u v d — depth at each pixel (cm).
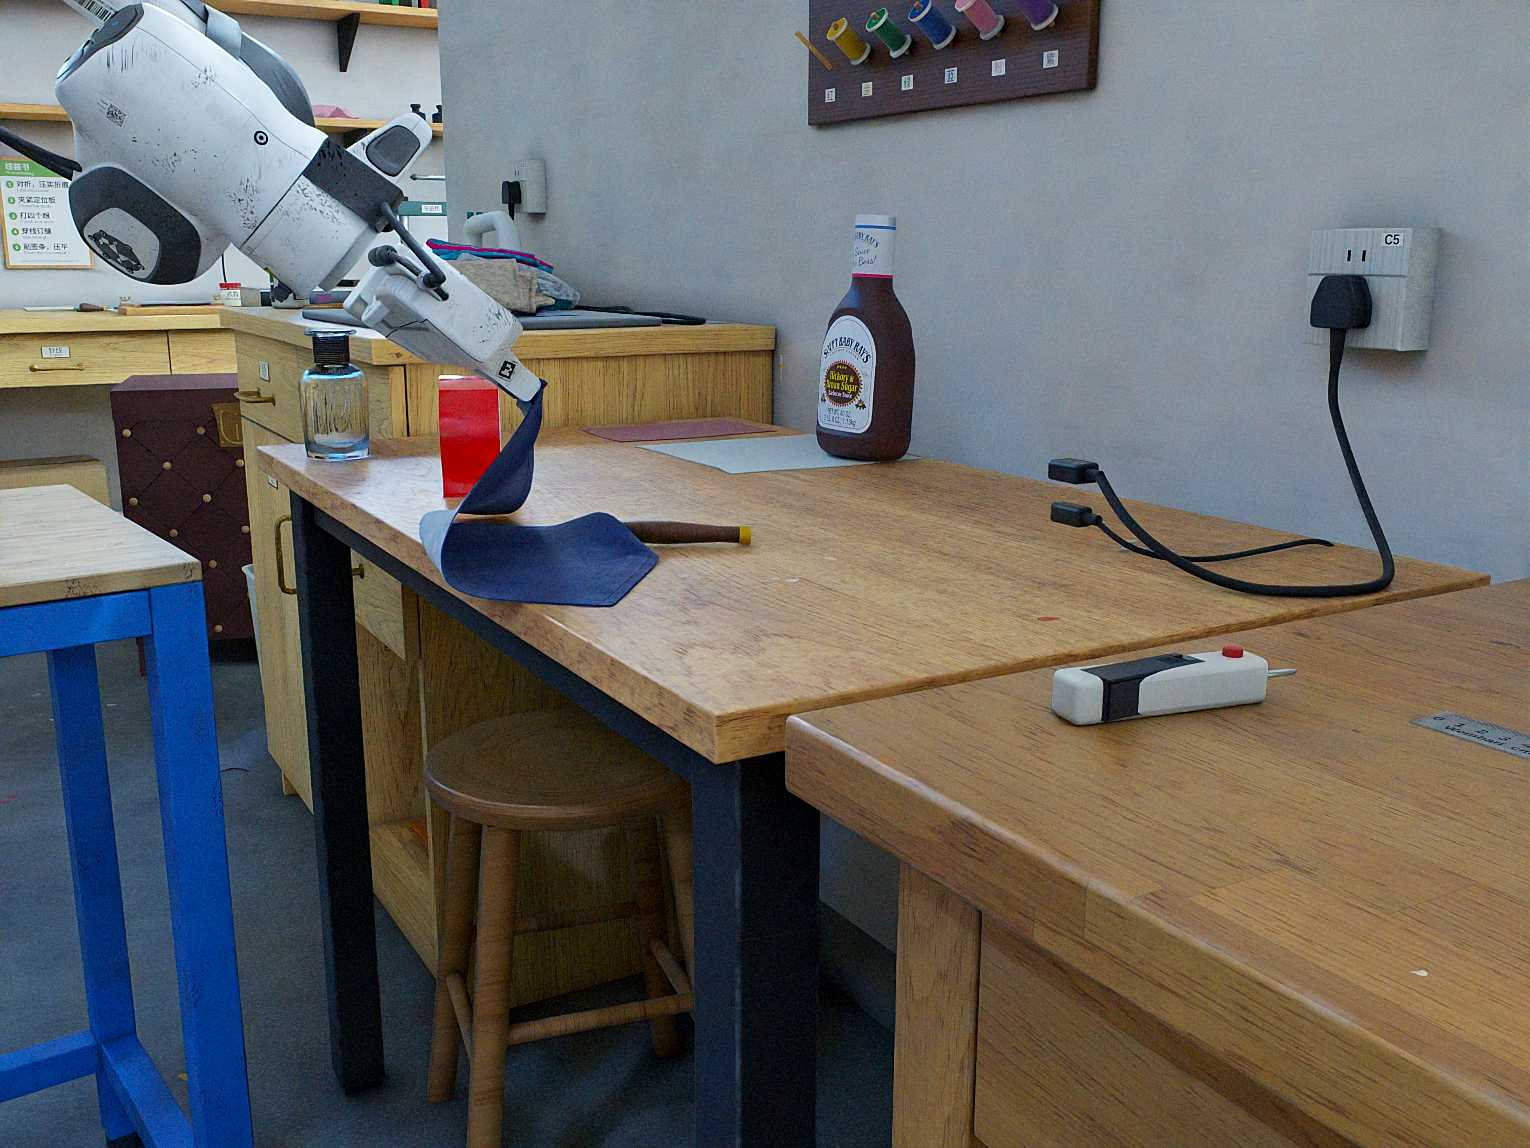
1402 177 104.5
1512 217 97.7
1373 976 39.9
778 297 182.4
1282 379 115.8
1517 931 42.5
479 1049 137.2
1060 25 131.2
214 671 330.1
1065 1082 55.6
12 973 192.8
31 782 261.5
